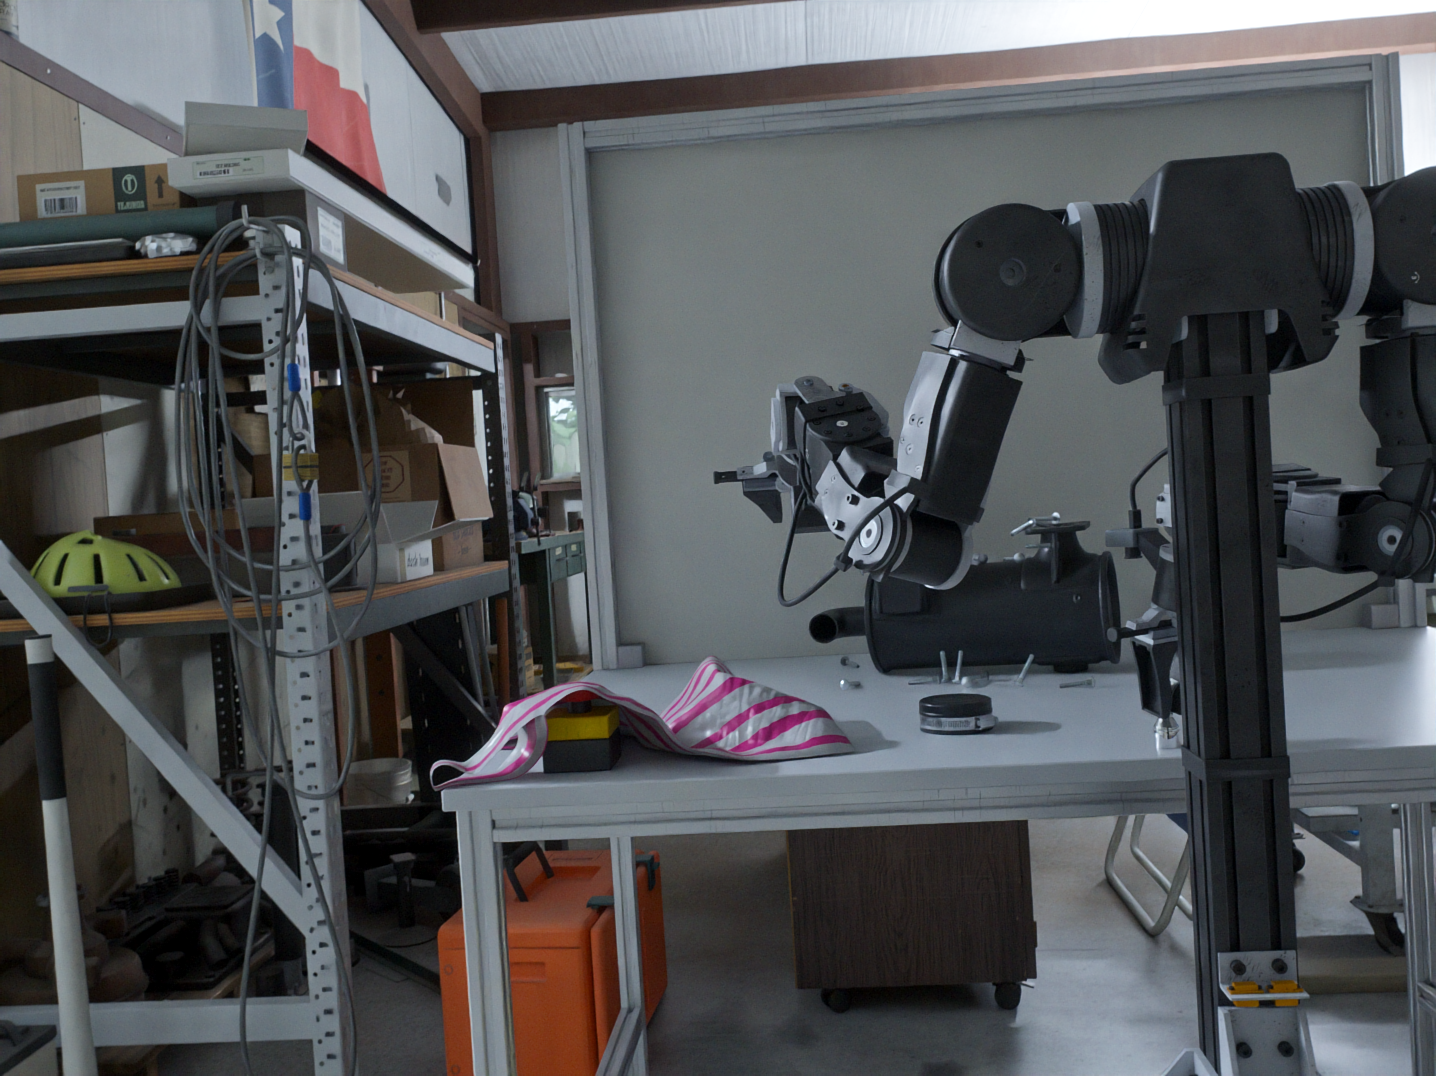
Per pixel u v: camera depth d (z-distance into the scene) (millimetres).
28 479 3079
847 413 1149
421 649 3745
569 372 8519
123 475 3505
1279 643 989
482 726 3739
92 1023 2288
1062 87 2017
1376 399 1006
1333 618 2048
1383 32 7887
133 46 4135
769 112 2052
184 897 2923
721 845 3895
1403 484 985
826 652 2111
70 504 3247
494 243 8423
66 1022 2143
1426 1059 2015
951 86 8127
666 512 2124
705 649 2126
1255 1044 993
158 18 4307
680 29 7482
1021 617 1724
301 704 2228
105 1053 2402
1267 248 957
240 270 2290
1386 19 7884
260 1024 2266
